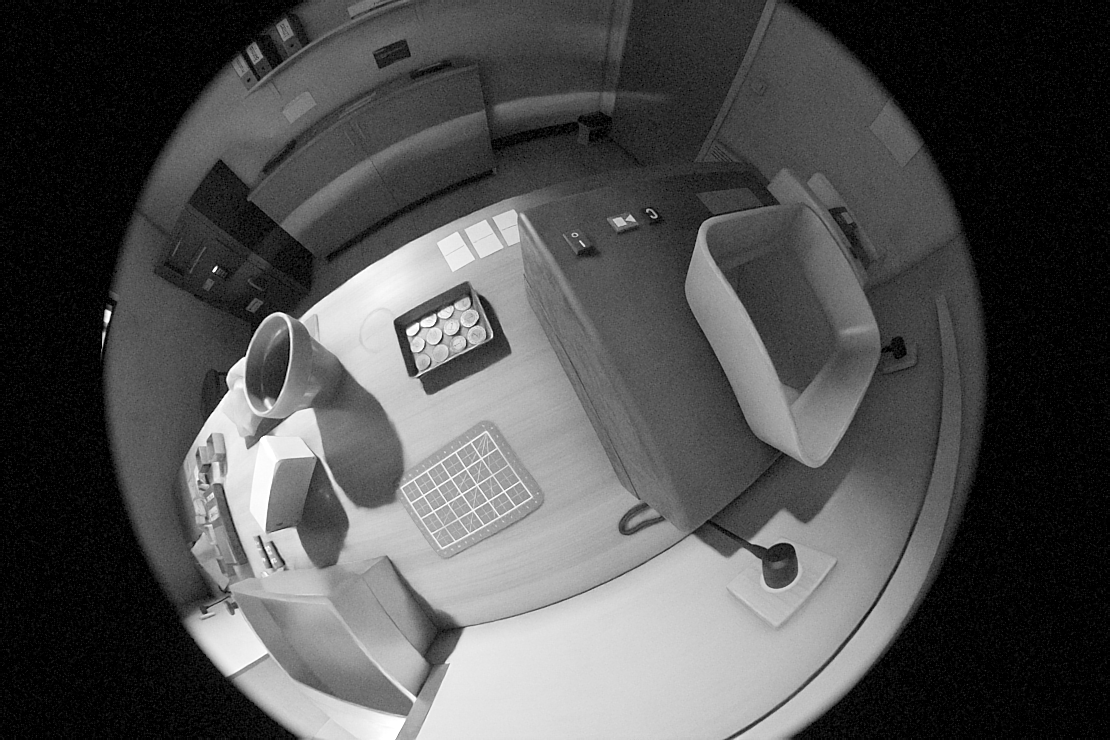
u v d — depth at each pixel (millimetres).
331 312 353
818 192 274
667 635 141
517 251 367
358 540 278
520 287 354
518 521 291
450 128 1036
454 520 288
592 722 66
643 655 129
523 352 335
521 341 338
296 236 1049
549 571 276
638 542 283
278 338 249
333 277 1413
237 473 284
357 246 1461
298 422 314
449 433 314
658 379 155
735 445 145
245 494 275
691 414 150
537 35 721
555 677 133
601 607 227
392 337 341
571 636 192
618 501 295
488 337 335
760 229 144
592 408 258
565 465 306
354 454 306
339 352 337
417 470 301
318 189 899
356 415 318
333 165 835
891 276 360
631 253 174
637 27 565
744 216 122
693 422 149
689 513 137
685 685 75
